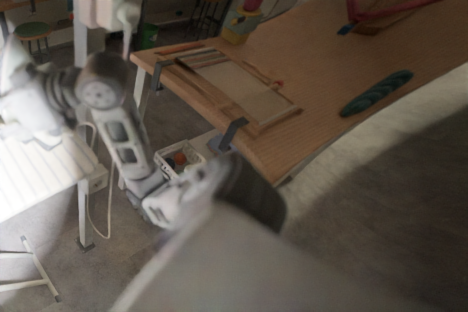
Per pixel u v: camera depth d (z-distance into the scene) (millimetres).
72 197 1611
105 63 316
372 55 925
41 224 1529
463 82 2284
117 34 2616
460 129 2019
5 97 363
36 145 638
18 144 639
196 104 754
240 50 951
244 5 876
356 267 1446
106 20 373
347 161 1886
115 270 1423
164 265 149
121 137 427
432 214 1644
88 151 635
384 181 1786
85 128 709
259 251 153
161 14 2552
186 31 2626
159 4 2515
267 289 142
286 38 1017
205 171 264
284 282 144
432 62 873
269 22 1087
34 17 2014
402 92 812
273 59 931
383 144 1977
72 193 1624
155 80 840
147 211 543
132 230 1527
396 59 901
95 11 382
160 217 471
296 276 146
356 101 741
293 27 1061
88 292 1369
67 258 1446
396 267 1455
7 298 1341
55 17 2111
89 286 1383
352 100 753
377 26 976
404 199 1705
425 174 1813
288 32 1041
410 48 923
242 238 157
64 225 1530
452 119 2078
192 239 156
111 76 309
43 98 362
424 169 1836
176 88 787
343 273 1425
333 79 868
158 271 147
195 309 138
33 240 1485
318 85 851
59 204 1588
